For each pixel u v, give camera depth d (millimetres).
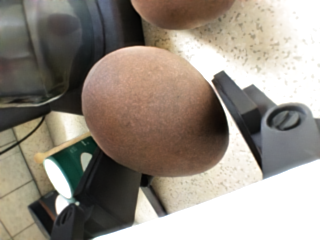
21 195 415
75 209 69
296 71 127
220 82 74
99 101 70
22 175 417
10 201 395
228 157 185
